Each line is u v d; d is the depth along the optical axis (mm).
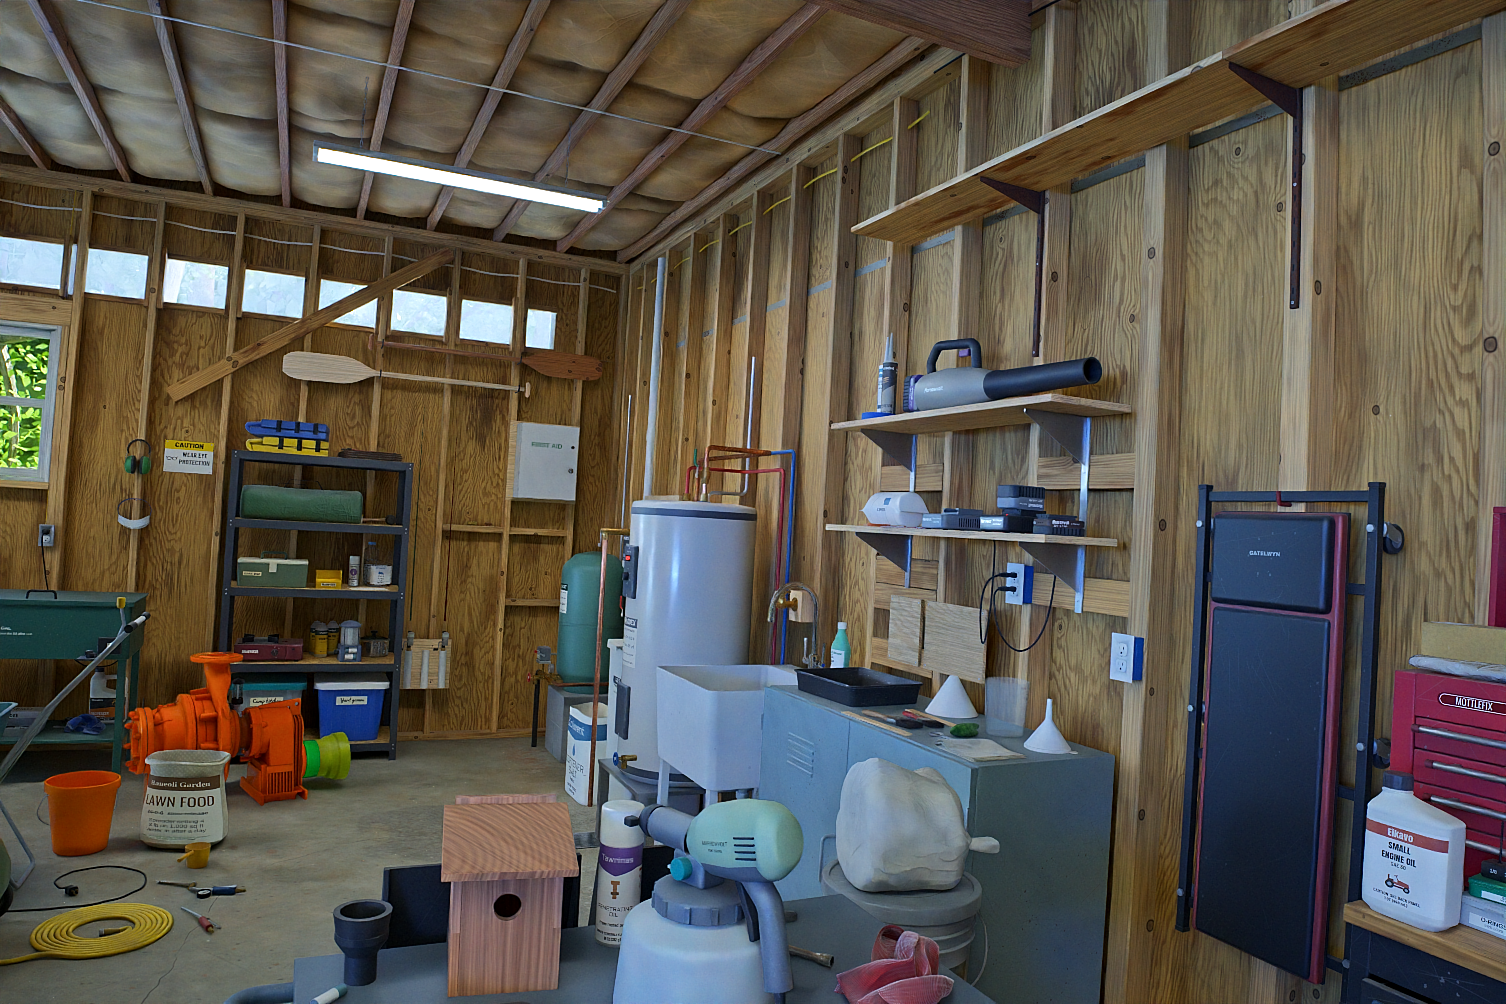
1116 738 2511
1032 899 2269
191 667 5337
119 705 4508
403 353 5840
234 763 5005
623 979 1182
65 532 5075
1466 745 1356
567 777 4894
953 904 1760
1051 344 2754
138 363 5228
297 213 5501
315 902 3336
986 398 2714
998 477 3014
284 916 3200
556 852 1253
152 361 5211
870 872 1764
